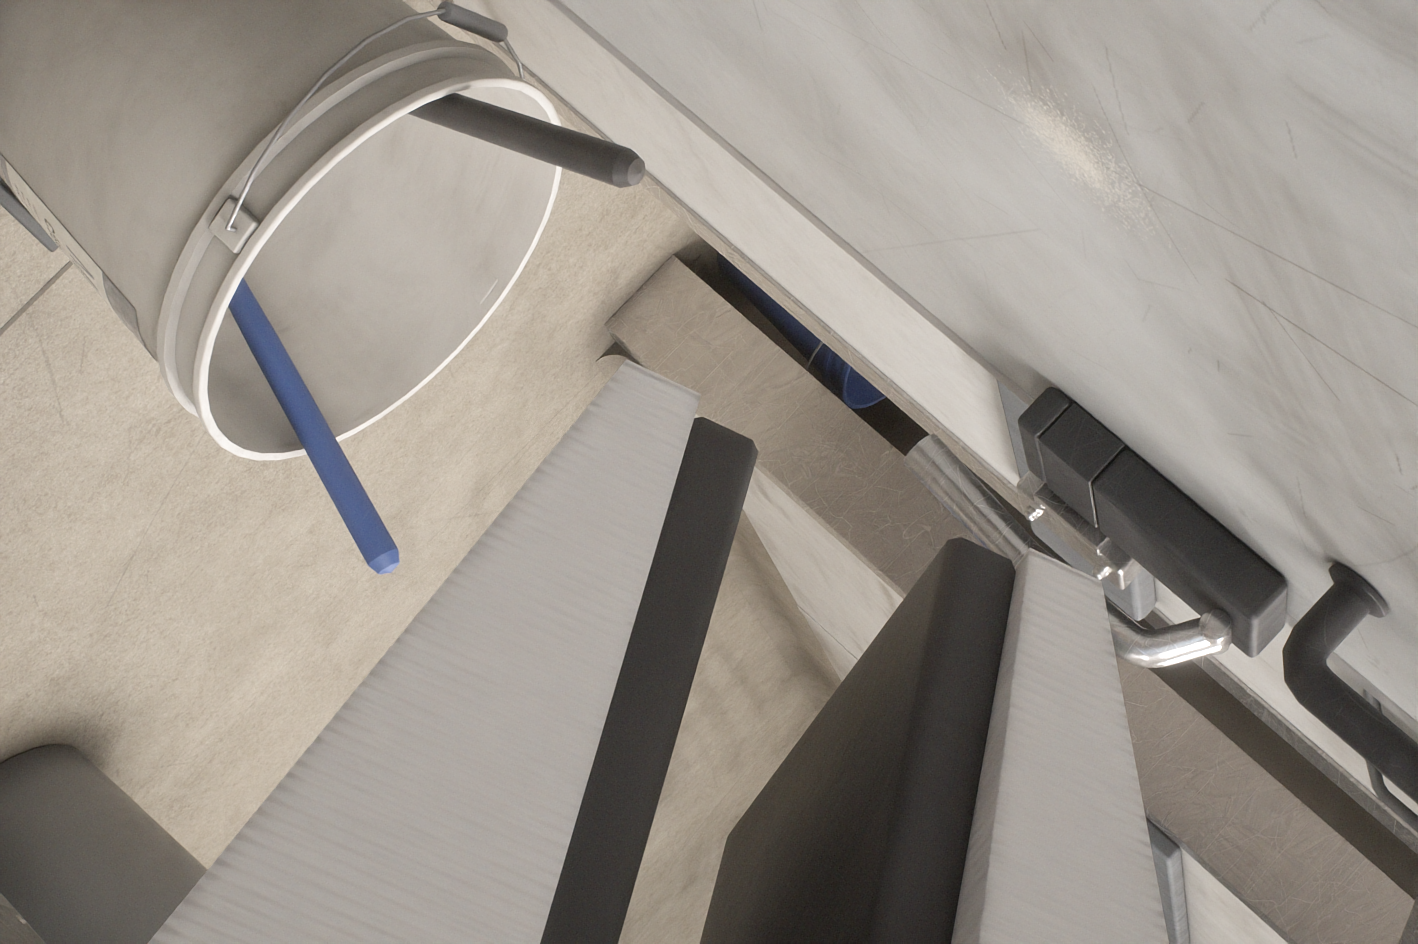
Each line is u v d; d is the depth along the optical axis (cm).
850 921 6.3
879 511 334.1
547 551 6.3
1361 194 89.4
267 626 335.4
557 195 315.9
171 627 316.9
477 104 184.5
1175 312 116.0
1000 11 102.7
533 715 5.9
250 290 204.6
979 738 6.6
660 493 6.6
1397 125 82.8
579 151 178.9
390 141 213.4
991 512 144.3
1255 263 103.0
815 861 6.8
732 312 345.8
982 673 6.7
